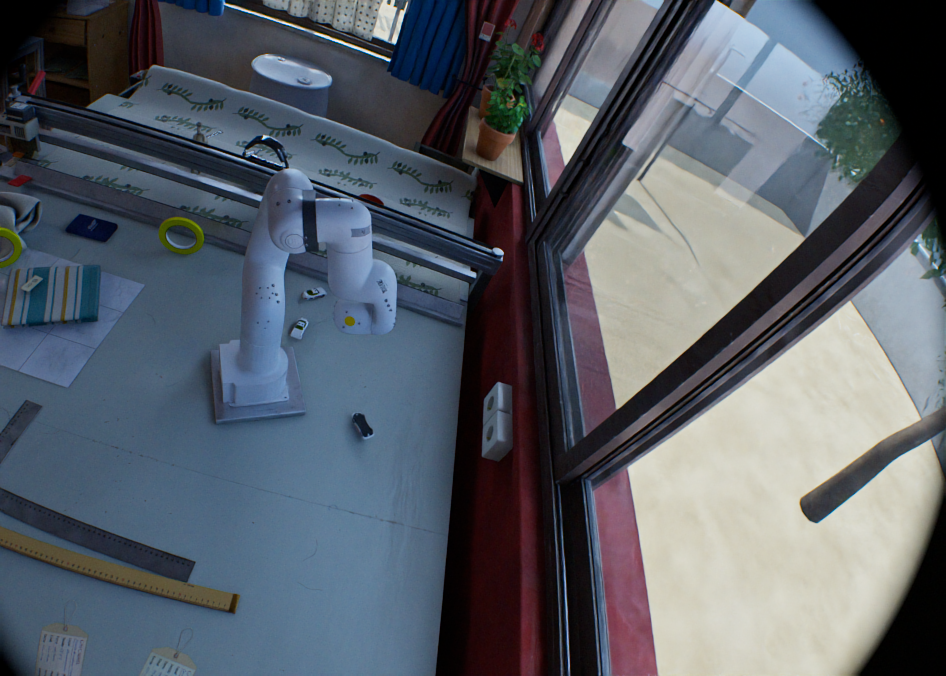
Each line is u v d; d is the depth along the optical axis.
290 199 0.697
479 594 0.923
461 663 0.894
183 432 0.914
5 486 0.722
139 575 0.725
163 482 0.840
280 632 0.759
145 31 2.374
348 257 0.754
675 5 0.909
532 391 1.053
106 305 1.021
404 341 1.287
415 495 1.011
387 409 1.125
